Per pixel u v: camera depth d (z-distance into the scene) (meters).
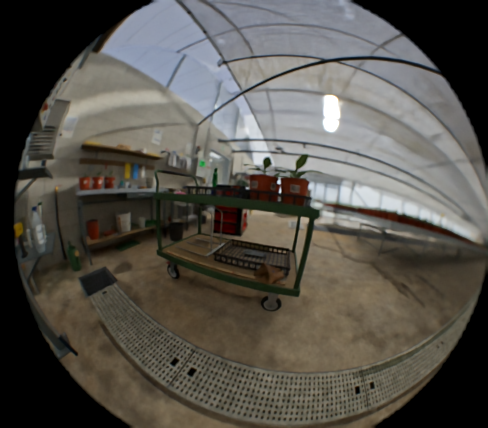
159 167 2.119
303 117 2.370
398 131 1.311
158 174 2.139
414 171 2.287
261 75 1.290
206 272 0.878
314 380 0.309
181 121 2.263
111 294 0.599
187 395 0.193
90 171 0.829
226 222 2.694
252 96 1.866
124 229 1.345
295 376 0.359
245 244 1.383
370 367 0.245
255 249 1.365
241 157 6.246
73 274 0.450
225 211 2.657
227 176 5.233
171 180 2.517
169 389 0.189
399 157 2.201
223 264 1.003
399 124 1.111
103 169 1.035
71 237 0.627
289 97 1.771
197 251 1.156
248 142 7.108
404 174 2.988
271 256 1.240
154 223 1.986
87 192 0.678
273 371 0.406
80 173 0.675
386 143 1.993
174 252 1.052
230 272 0.886
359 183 7.379
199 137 3.039
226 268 0.952
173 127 2.121
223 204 0.765
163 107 1.663
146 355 0.323
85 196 0.828
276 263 1.100
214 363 0.429
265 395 0.258
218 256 1.120
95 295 0.477
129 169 1.462
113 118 0.865
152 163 1.931
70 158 0.449
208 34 0.440
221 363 0.458
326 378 0.321
